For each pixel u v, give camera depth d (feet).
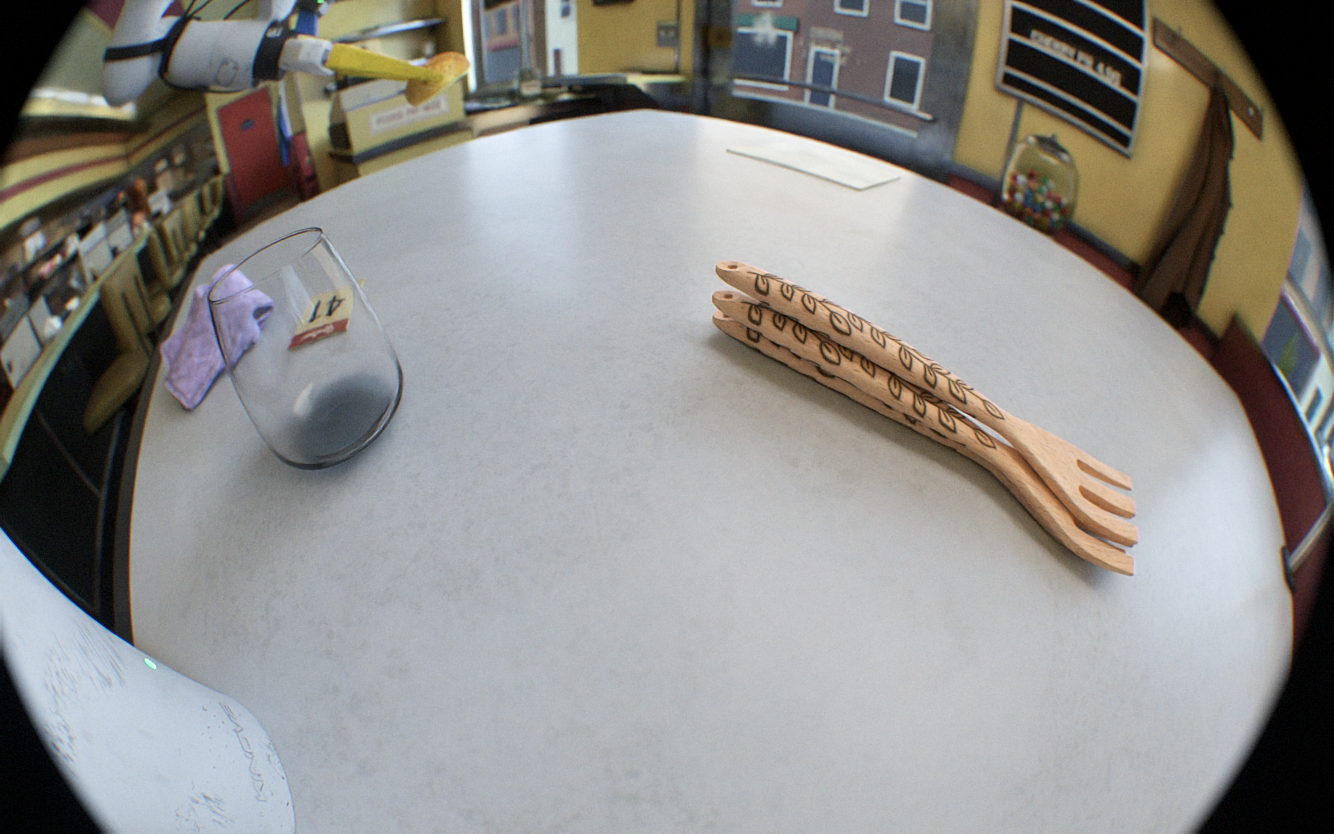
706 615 0.477
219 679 0.313
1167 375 0.891
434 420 0.695
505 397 0.737
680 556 0.534
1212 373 0.990
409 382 0.765
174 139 10.012
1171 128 0.976
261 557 0.473
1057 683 0.332
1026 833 0.184
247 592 0.426
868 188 1.854
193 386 0.704
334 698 0.355
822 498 0.594
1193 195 0.979
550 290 0.998
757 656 0.437
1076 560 0.465
